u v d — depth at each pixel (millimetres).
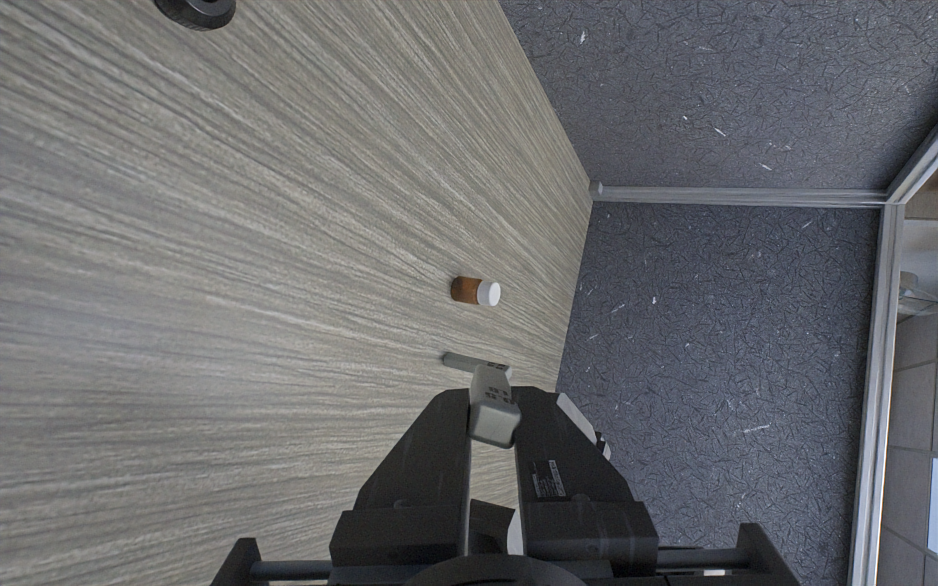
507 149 722
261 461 395
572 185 1016
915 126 688
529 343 908
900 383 3529
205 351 340
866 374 826
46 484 267
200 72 313
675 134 852
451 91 571
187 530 345
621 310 1066
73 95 256
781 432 867
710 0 562
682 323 998
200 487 350
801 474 838
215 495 361
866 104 668
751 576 109
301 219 400
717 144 852
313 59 390
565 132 935
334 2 401
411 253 541
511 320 818
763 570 113
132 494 308
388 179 490
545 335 984
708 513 888
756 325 932
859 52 584
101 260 277
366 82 446
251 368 375
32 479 261
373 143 464
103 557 298
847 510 796
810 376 869
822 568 792
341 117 424
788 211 958
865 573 750
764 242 964
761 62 638
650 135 875
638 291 1059
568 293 1088
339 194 434
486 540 225
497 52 657
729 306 964
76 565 285
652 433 969
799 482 836
